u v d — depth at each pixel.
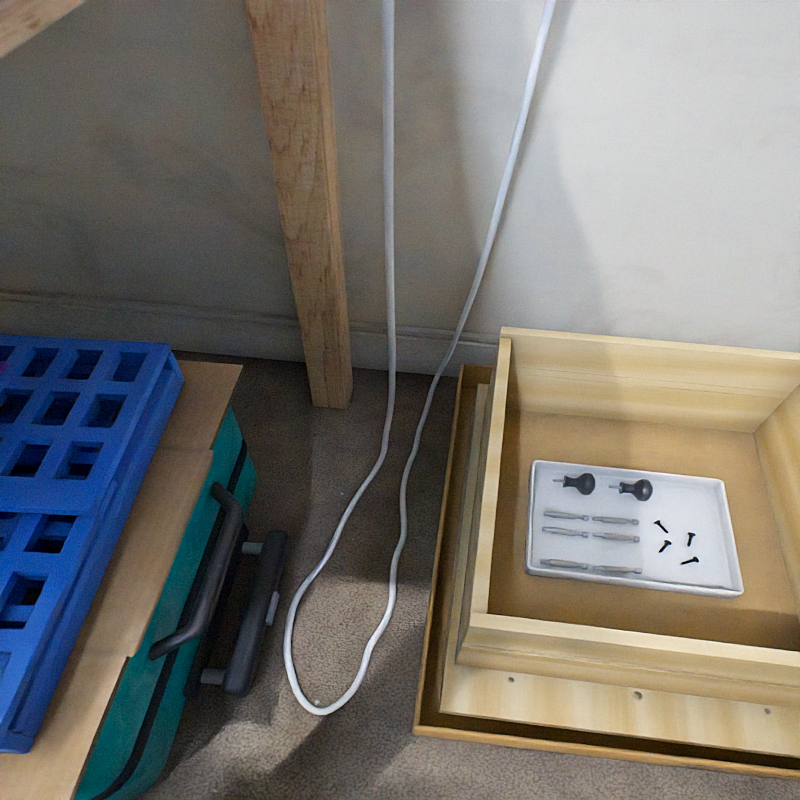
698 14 0.498
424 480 0.800
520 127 0.563
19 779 0.392
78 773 0.396
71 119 0.643
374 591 0.701
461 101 0.580
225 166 0.670
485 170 0.639
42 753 0.402
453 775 0.585
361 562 0.724
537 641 0.492
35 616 0.412
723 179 0.618
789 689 0.522
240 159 0.661
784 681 0.502
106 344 0.563
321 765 0.588
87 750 0.404
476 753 0.598
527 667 0.577
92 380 0.535
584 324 0.816
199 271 0.813
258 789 0.574
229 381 0.617
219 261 0.793
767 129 0.570
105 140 0.660
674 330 0.806
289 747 0.597
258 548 0.708
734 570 0.656
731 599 0.650
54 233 0.784
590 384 0.751
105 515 0.481
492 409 0.630
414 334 0.858
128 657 0.447
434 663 0.648
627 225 0.677
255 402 0.878
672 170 0.616
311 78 0.477
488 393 0.779
